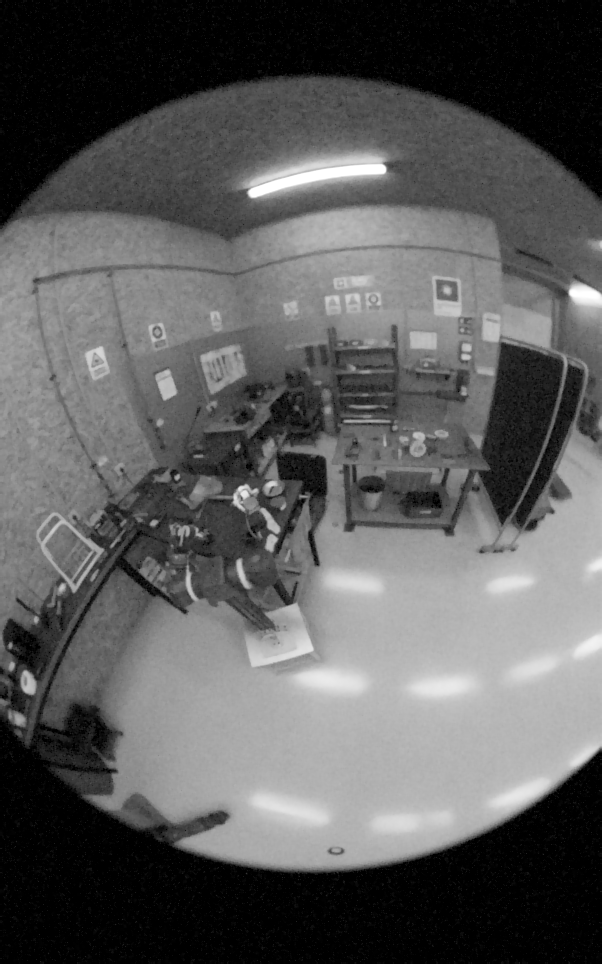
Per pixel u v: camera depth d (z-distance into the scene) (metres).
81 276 0.649
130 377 1.498
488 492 1.794
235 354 2.991
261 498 1.303
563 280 1.585
